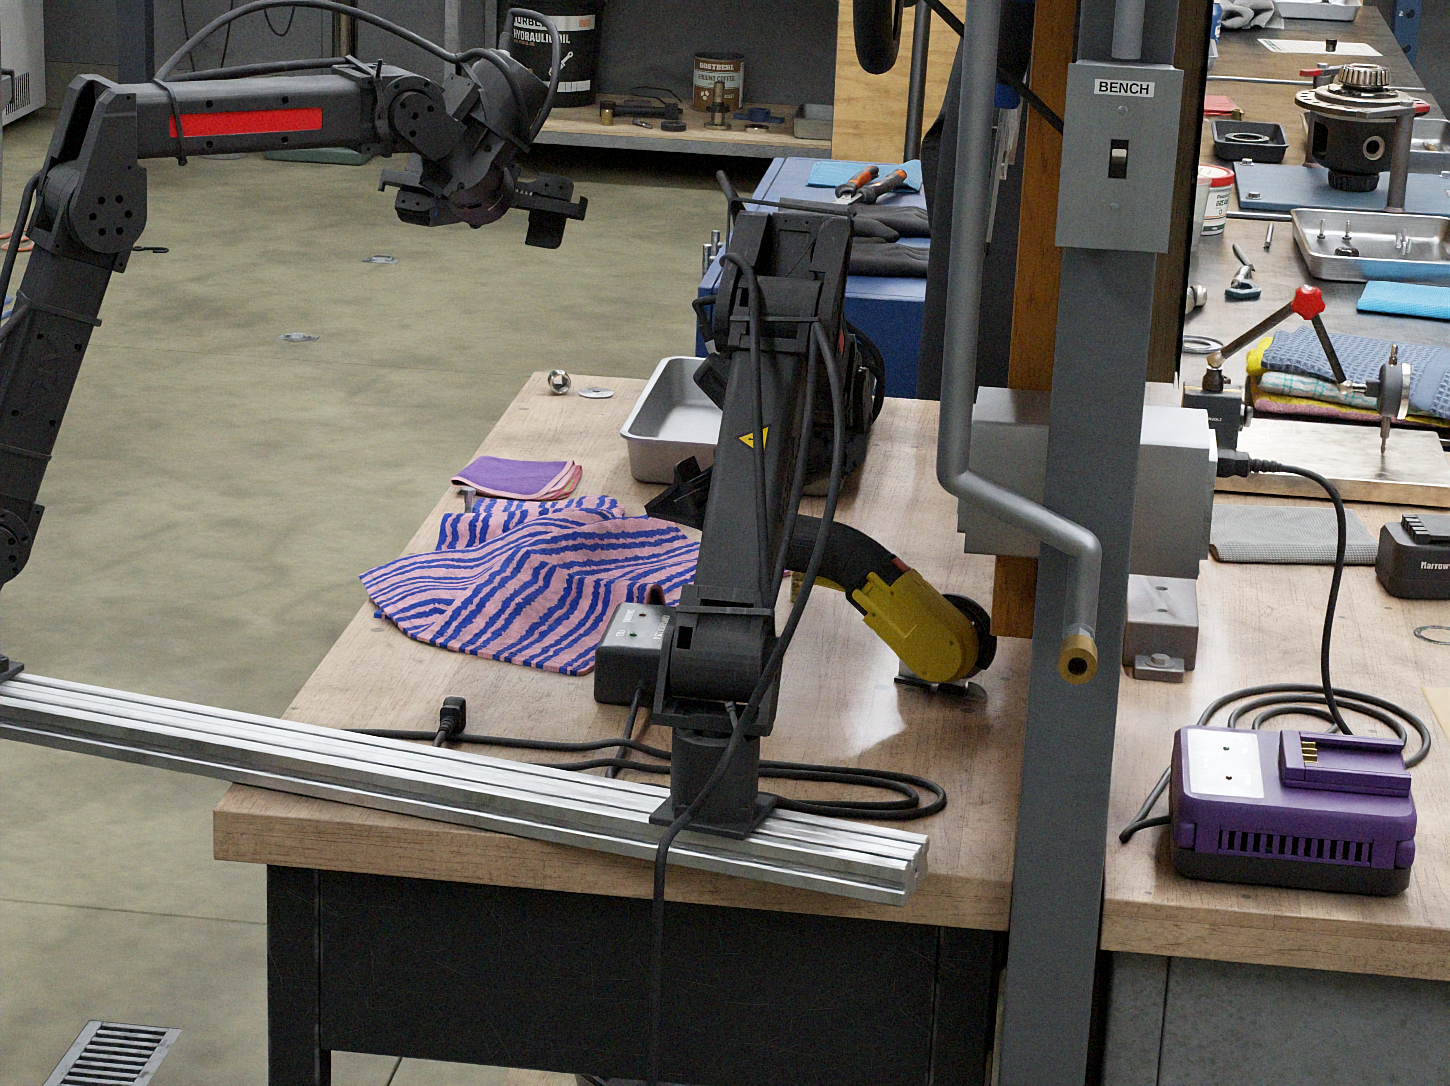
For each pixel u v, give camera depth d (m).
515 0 8.995
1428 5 8.944
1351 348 3.318
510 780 2.125
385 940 2.180
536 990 2.177
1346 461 3.002
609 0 9.245
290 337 6.940
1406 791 2.078
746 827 2.048
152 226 8.002
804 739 2.304
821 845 2.047
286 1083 2.226
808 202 4.132
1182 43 1.926
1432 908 2.056
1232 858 2.068
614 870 2.107
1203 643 2.548
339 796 2.148
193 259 7.657
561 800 2.095
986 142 1.869
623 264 7.803
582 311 7.303
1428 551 2.667
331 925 2.182
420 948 2.178
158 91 2.201
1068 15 2.184
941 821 2.164
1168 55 1.868
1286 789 2.085
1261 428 3.106
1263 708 2.407
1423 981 2.072
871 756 2.276
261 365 6.704
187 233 7.939
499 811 2.112
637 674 2.343
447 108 2.333
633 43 9.276
